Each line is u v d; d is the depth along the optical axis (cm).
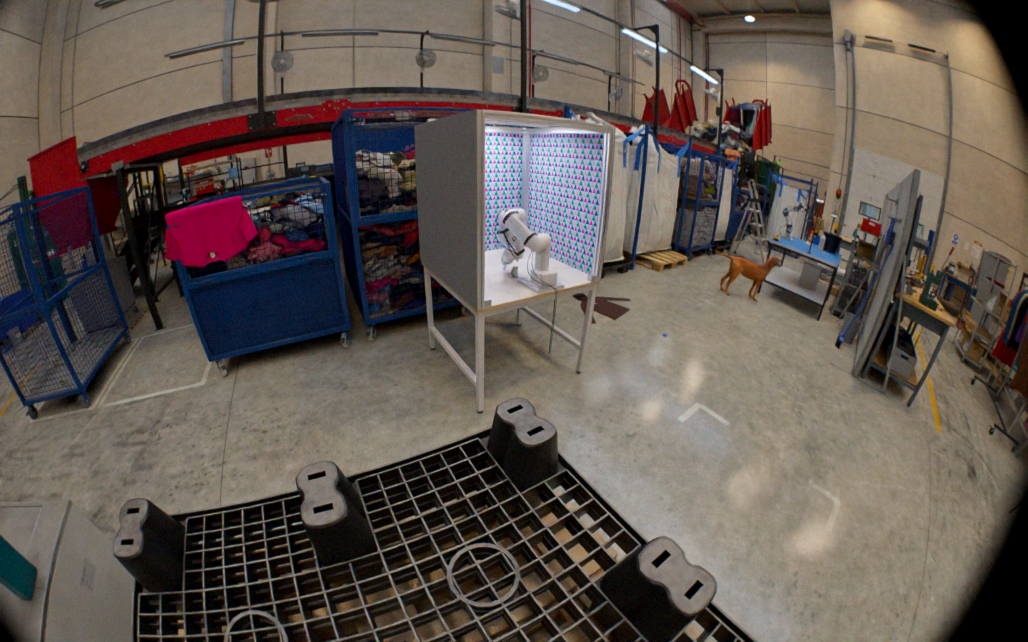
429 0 662.0
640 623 35.0
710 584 31.8
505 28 787.4
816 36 632.8
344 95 285.9
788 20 692.5
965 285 223.3
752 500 118.1
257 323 214.0
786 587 71.0
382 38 662.5
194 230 165.4
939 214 283.9
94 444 119.7
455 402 203.2
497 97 363.5
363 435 174.8
